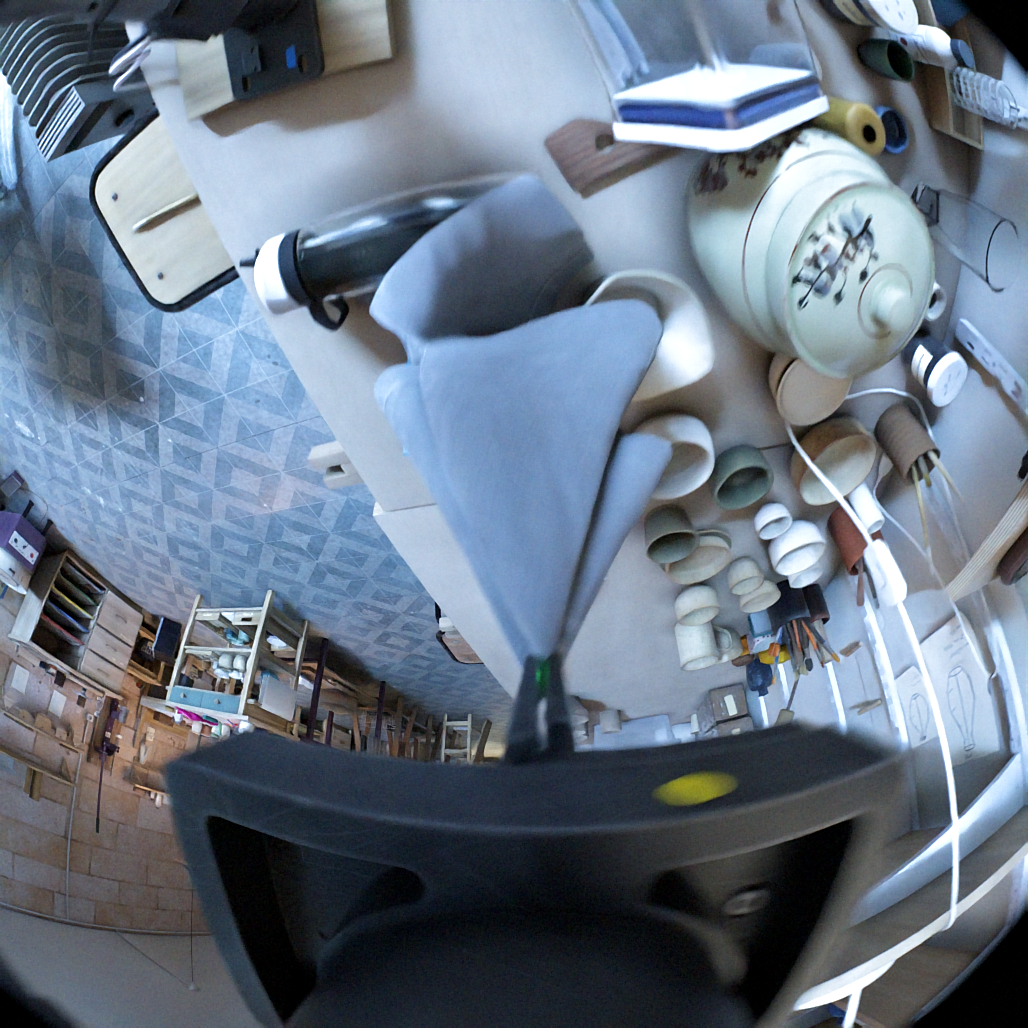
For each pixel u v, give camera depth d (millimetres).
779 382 380
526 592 142
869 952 88
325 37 186
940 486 403
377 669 3598
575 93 238
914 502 475
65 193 761
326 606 2713
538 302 367
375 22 181
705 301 369
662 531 563
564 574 150
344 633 3030
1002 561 185
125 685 3143
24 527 1921
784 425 476
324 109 246
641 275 301
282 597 2662
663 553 615
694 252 276
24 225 778
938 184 192
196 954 1869
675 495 490
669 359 371
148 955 1391
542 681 126
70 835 1745
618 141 262
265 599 2551
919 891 125
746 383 436
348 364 439
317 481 1830
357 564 2310
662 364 376
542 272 337
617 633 921
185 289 585
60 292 1039
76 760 2245
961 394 326
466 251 260
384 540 2135
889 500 550
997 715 218
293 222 321
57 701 2299
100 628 2569
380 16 178
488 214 246
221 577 2526
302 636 2797
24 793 1528
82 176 741
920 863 153
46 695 2206
